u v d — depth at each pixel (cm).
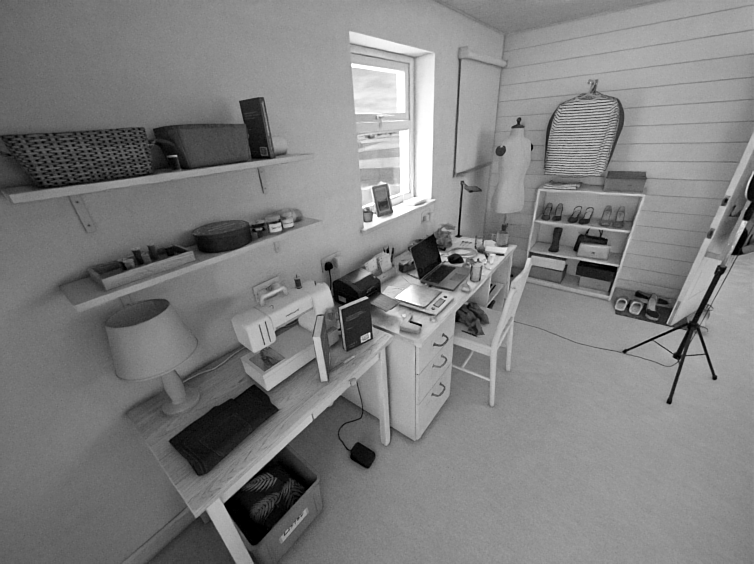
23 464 94.2
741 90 220.2
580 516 138.0
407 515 142.5
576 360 225.2
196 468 88.0
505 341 249.1
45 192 70.1
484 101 287.0
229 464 91.4
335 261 178.3
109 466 113.1
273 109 129.7
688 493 143.6
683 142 247.4
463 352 240.4
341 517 143.4
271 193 138.4
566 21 261.2
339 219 176.5
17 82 76.1
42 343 91.0
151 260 102.5
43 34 77.5
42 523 101.5
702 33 221.0
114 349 91.1
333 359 130.4
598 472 154.4
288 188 144.8
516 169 276.9
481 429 179.8
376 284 167.8
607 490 146.8
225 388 119.1
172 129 88.6
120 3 86.8
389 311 163.2
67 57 81.5
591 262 309.1
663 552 125.1
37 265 86.4
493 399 191.0
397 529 137.8
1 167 77.3
